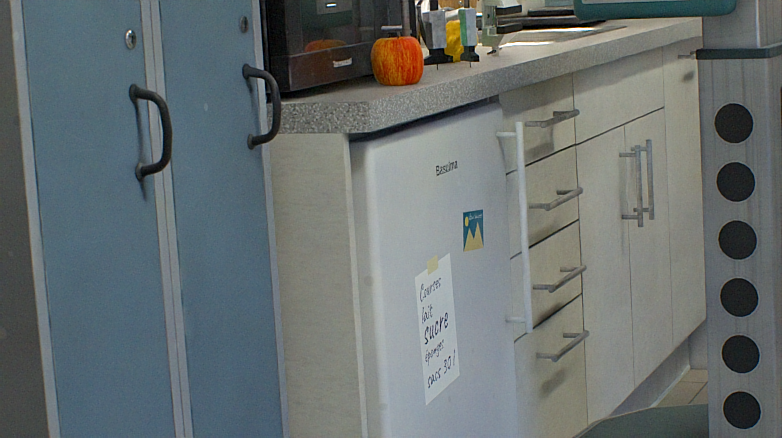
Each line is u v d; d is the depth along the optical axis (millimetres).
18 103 1738
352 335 2297
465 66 2797
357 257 2328
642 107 3691
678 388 4213
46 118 1783
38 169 1770
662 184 3854
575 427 3232
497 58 2953
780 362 2700
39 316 1771
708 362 2729
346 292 2290
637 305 3652
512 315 2835
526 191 2960
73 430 1828
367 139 2336
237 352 2177
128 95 1935
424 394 2474
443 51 2742
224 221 2146
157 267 1994
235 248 2173
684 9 2586
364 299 2333
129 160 1937
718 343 2716
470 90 2587
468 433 2643
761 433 2706
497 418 2767
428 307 2487
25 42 1749
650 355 3757
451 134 2575
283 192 2302
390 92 2359
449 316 2565
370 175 2305
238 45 2180
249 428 2206
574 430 3226
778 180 2671
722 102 2653
